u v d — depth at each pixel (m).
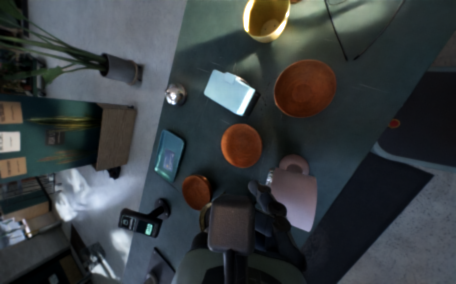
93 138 1.964
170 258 0.629
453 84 0.627
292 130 0.357
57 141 1.666
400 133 0.715
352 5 0.285
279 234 0.110
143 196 0.677
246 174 0.425
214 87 0.345
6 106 1.279
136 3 1.885
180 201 0.565
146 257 0.716
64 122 1.546
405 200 0.914
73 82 2.994
